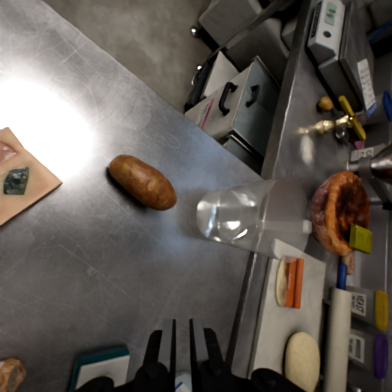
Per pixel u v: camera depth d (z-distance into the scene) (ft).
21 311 0.756
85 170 0.911
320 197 1.953
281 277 1.730
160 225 1.109
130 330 0.981
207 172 1.330
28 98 0.808
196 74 4.766
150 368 0.259
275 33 4.741
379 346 2.207
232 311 1.383
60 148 0.860
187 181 1.232
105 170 0.961
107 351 0.896
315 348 1.718
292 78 2.273
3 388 0.664
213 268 1.308
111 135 0.987
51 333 0.803
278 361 1.668
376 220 2.999
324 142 2.616
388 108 3.223
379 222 2.964
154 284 1.067
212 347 0.329
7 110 0.769
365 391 2.398
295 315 1.862
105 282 0.929
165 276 1.107
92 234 0.911
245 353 1.525
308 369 1.598
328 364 2.014
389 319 2.540
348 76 2.472
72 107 0.896
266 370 0.253
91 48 0.958
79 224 0.883
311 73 2.519
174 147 1.194
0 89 0.761
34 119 0.814
